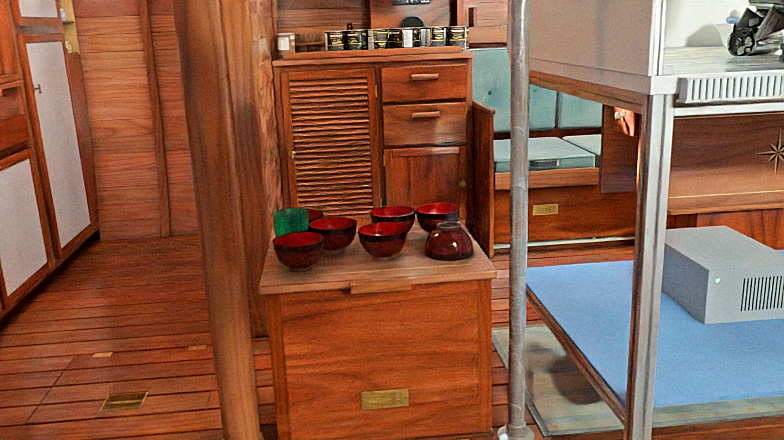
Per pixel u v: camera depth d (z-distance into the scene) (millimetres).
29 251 2764
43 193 2973
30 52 2893
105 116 3617
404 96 3220
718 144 2423
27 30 2916
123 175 3663
